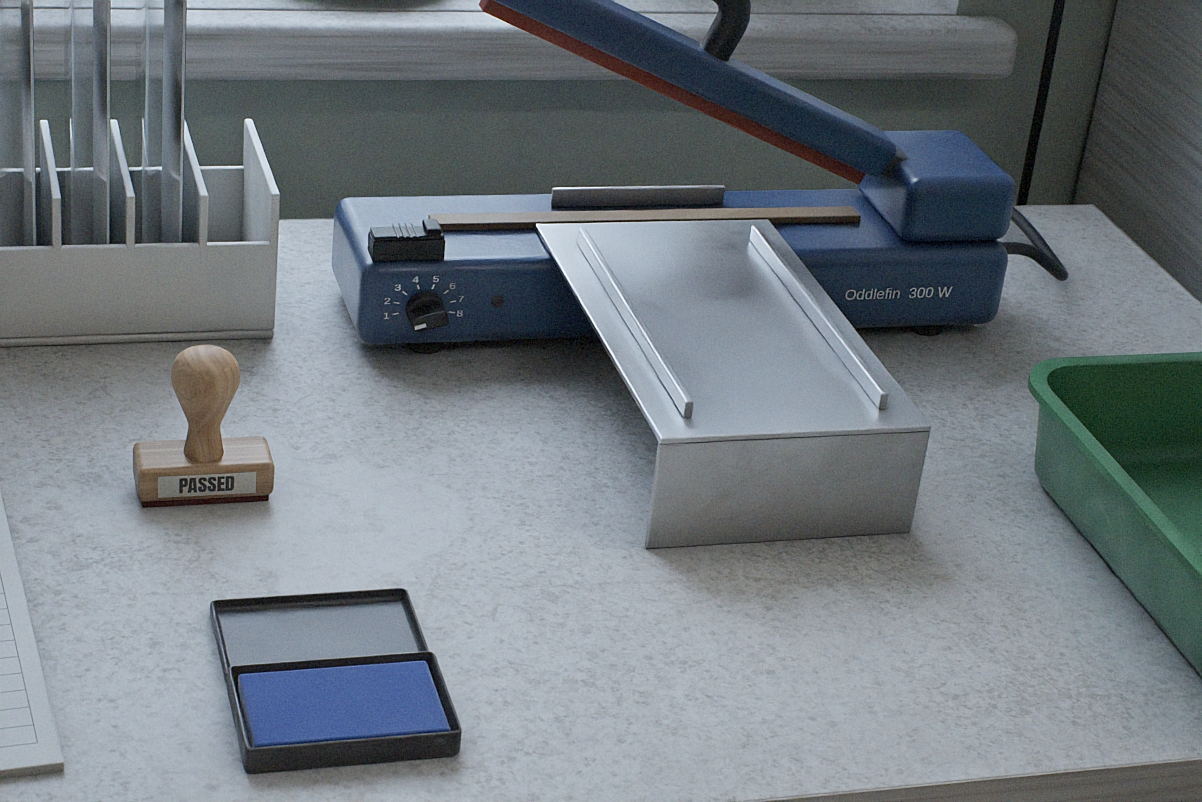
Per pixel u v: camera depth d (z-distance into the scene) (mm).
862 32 1339
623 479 998
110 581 888
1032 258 1192
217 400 921
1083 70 1430
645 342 985
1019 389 1114
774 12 1350
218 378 916
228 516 938
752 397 963
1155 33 1361
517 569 925
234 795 782
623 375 970
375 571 914
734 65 1086
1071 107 1441
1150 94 1369
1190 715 883
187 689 832
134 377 1034
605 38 1053
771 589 932
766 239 1089
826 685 876
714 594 924
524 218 1100
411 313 1052
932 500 1009
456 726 813
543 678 861
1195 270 1328
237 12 1253
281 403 1026
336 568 913
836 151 1115
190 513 937
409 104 1319
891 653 900
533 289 1074
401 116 1321
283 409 1022
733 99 1086
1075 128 1449
